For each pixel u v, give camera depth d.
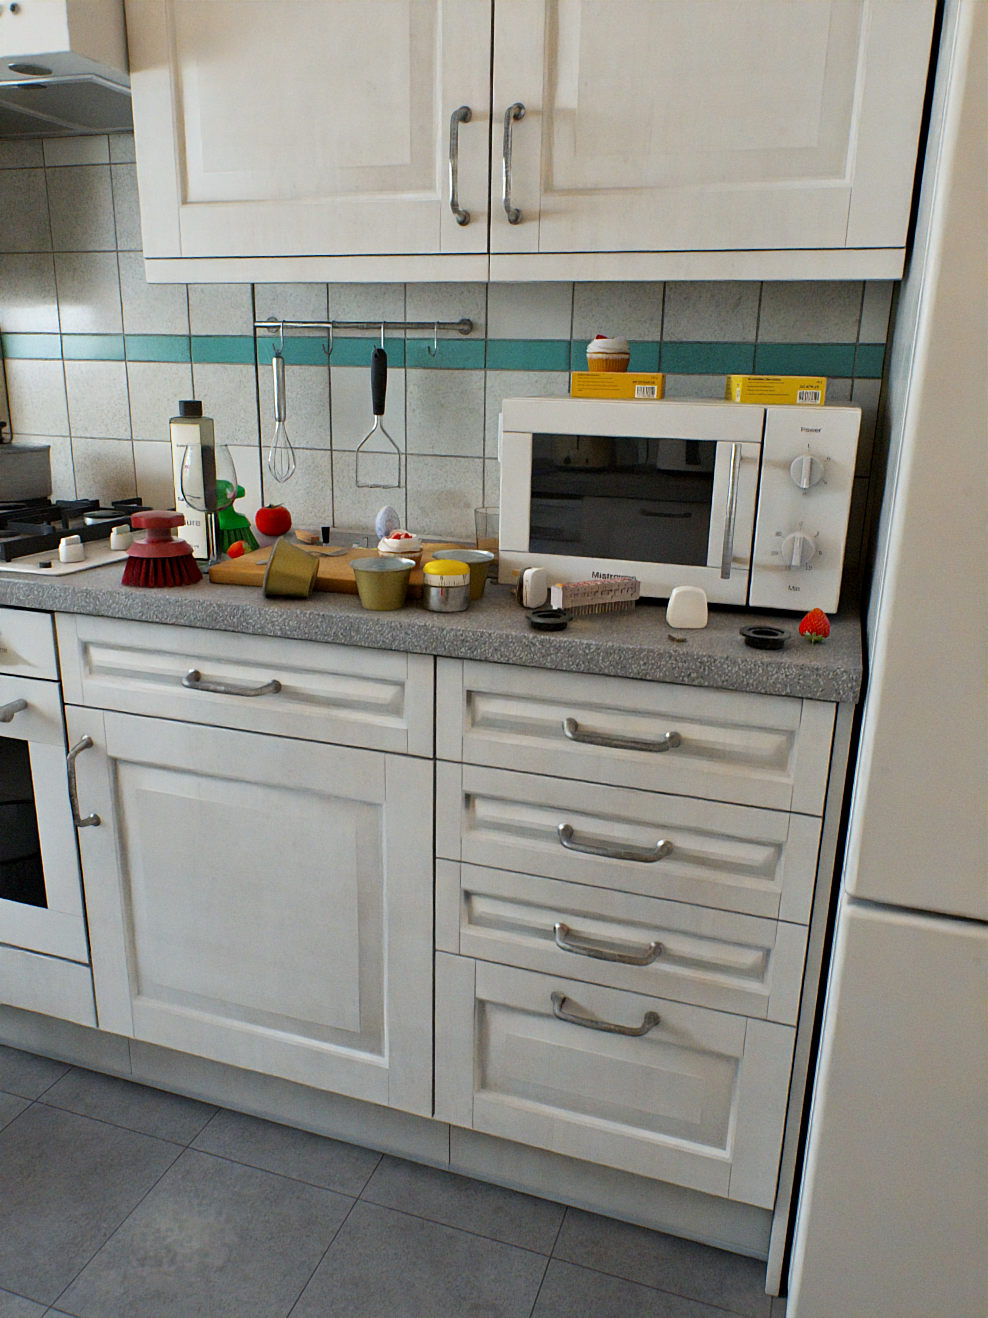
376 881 1.410
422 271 1.426
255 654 1.367
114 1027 1.650
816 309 1.556
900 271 1.234
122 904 1.573
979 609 0.984
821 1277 1.245
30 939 1.655
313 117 1.416
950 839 1.052
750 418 1.257
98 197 1.904
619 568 1.362
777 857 1.209
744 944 1.251
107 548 1.672
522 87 1.315
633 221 1.314
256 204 1.477
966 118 0.883
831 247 1.248
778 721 1.158
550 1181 1.527
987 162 0.886
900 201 1.211
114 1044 1.760
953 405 0.945
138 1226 1.471
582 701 1.231
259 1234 1.462
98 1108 1.700
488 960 1.382
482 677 1.266
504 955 1.365
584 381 1.454
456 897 1.365
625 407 1.303
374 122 1.390
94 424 2.041
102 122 1.765
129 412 2.007
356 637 1.294
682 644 1.187
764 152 1.246
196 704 1.422
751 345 1.600
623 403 1.304
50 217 1.948
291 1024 1.529
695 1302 1.370
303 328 1.839
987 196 0.893
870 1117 1.166
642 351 1.657
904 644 1.016
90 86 1.531
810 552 1.255
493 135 1.343
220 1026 1.572
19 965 1.685
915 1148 1.158
